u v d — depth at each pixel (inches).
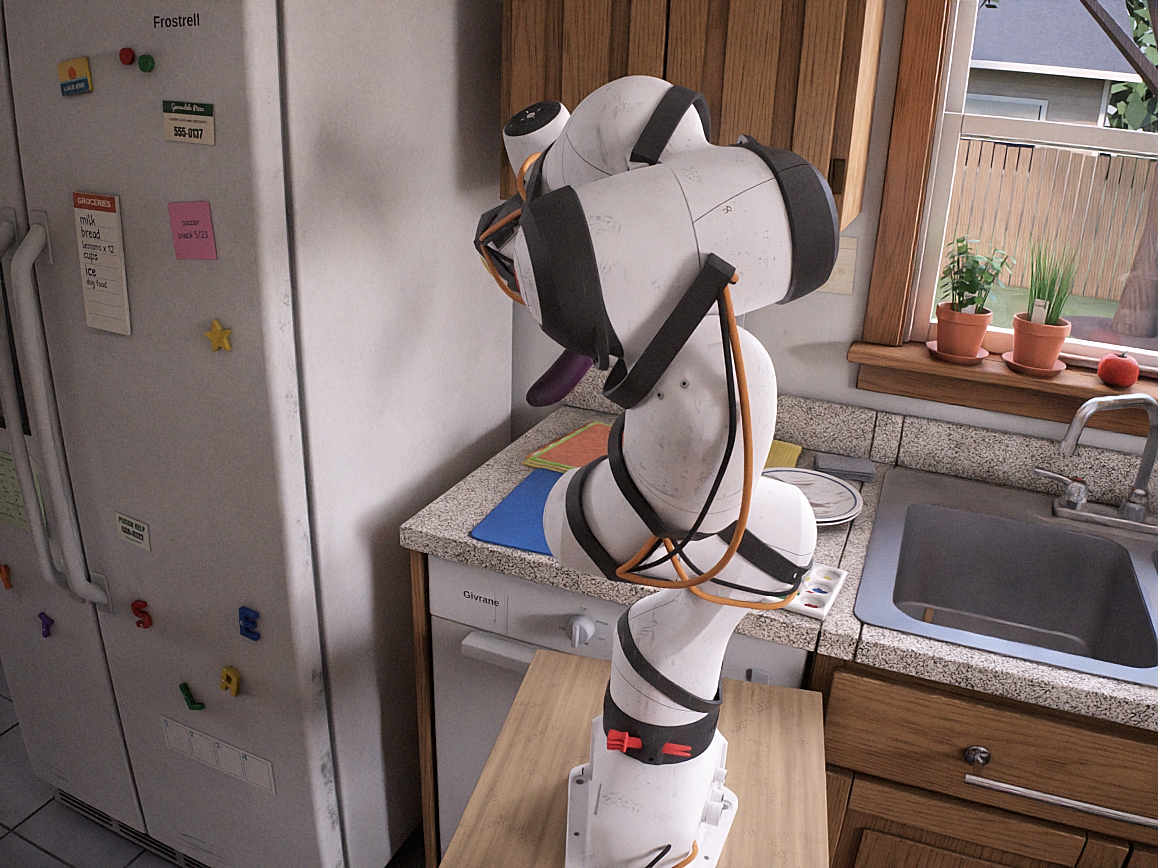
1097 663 41.40
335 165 47.57
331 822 58.83
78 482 55.89
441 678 57.90
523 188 29.80
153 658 58.88
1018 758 42.50
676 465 23.82
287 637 52.34
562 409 72.98
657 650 32.82
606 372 71.23
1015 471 60.99
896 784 46.36
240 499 50.03
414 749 68.60
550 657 46.91
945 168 58.76
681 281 21.61
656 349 22.14
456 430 66.03
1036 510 57.68
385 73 50.04
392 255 54.25
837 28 45.52
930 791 45.98
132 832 71.10
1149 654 43.98
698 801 33.59
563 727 41.71
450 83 56.58
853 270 61.73
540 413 75.77
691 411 22.26
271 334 45.46
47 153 47.57
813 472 60.21
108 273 48.11
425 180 56.07
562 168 26.50
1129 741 39.98
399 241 54.67
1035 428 60.21
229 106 41.57
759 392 22.45
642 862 32.63
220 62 40.96
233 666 55.46
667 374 22.56
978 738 43.03
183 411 49.60
